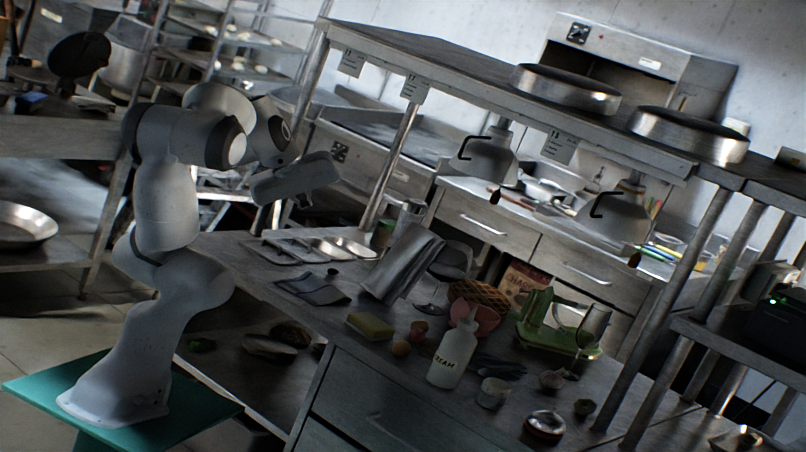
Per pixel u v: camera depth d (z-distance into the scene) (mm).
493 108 2377
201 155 1826
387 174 3176
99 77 5904
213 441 2830
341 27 2634
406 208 2826
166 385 2098
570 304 2648
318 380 2465
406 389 2307
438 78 2441
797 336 2029
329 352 2440
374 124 4978
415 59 2480
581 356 2642
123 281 4341
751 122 4255
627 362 2221
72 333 3757
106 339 3788
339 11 5584
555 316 2701
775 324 2055
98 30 5846
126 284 4319
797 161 2368
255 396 2690
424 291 2862
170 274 1976
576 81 2343
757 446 2460
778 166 2371
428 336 2546
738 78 4280
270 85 5921
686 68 3964
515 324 2813
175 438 2029
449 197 4308
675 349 2152
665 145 2155
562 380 2438
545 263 4041
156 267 1987
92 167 5732
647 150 2128
